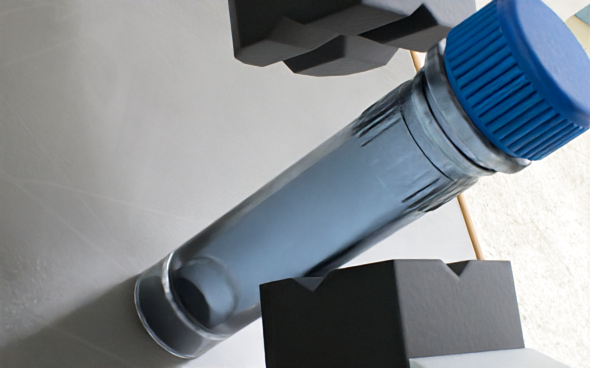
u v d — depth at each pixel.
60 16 0.132
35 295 0.108
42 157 0.118
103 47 0.135
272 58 0.111
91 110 0.127
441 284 0.098
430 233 0.169
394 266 0.094
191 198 0.132
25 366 0.102
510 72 0.091
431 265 0.098
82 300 0.112
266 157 0.148
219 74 0.150
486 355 0.099
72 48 0.131
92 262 0.115
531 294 2.322
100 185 0.122
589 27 3.017
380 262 0.095
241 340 0.126
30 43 0.126
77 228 0.116
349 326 0.096
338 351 0.097
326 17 0.100
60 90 0.125
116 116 0.130
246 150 0.145
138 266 0.120
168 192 0.130
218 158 0.140
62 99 0.125
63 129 0.122
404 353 0.092
